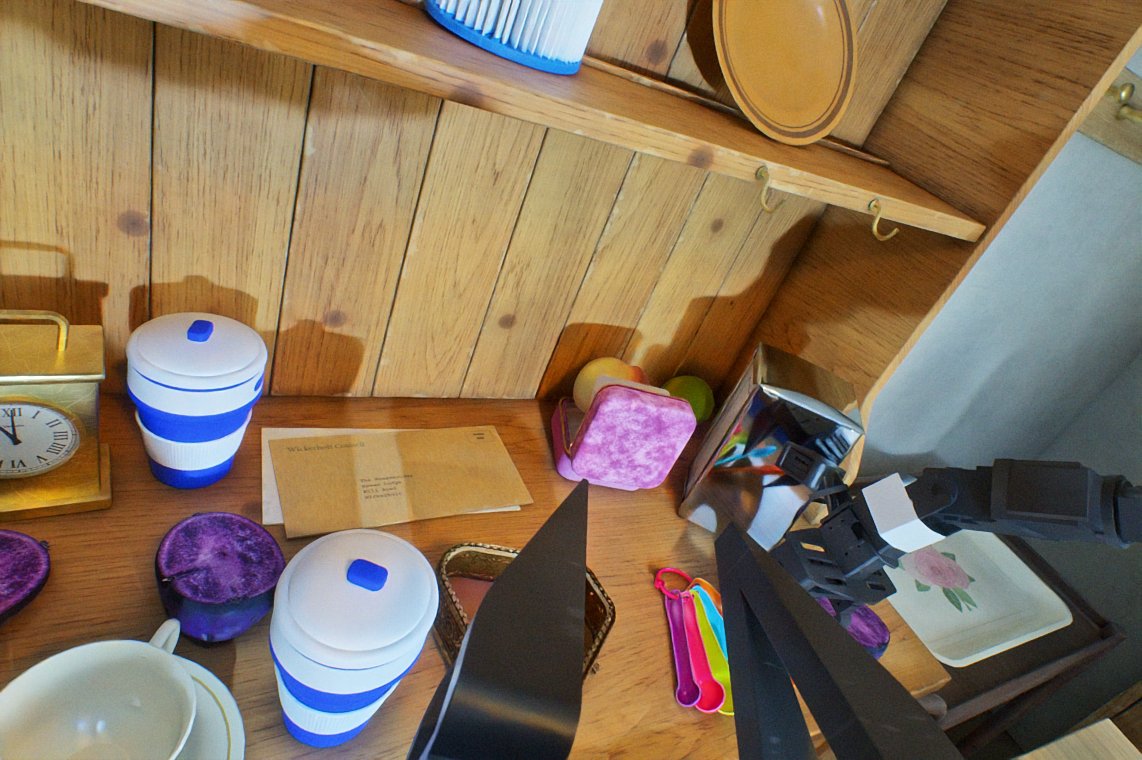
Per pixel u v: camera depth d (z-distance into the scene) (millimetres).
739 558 165
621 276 706
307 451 576
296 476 550
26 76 402
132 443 522
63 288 486
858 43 644
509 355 711
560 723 94
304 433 595
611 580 591
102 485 471
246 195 498
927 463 1495
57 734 338
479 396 731
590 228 650
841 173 540
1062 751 584
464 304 644
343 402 649
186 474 496
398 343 641
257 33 288
